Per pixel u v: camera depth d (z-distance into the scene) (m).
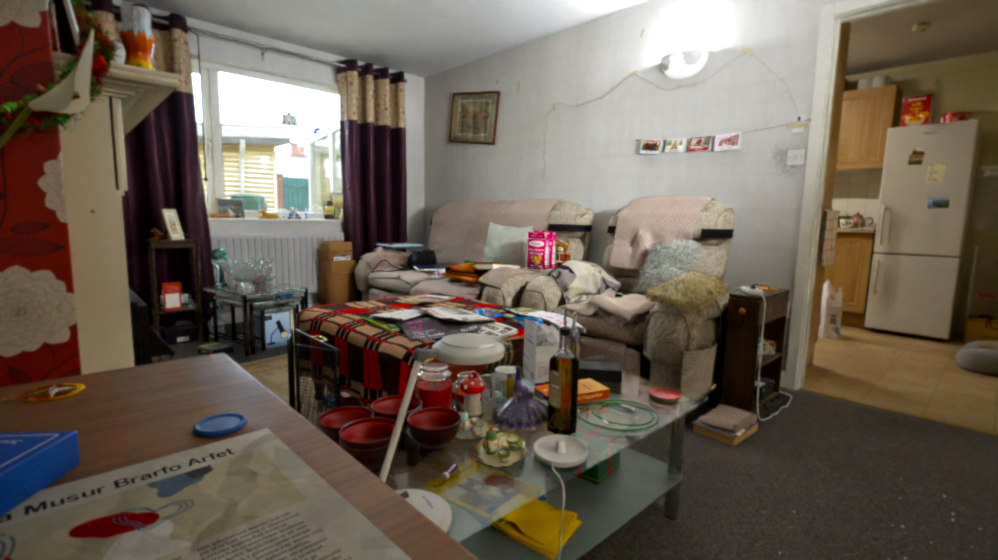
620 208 3.471
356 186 4.503
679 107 3.100
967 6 3.195
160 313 3.271
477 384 1.267
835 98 2.915
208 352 3.135
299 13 3.530
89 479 0.238
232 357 3.108
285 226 4.289
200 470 0.249
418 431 1.063
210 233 3.804
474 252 4.136
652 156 3.261
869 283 4.313
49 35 0.860
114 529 0.201
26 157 0.856
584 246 3.469
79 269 1.038
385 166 4.720
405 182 4.861
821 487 1.716
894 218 4.046
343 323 2.049
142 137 3.441
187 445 0.276
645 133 3.287
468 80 4.588
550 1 3.250
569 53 3.704
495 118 4.314
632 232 2.967
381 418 1.073
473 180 4.637
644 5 3.227
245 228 4.067
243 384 0.376
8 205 0.847
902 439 2.116
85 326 1.055
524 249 3.598
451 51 4.272
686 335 2.135
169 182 3.636
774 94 2.697
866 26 3.549
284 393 2.486
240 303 3.196
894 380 2.924
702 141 2.965
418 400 1.229
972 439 2.131
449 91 4.810
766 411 2.400
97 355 1.074
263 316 3.246
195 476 0.243
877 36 3.732
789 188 2.675
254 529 0.203
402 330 1.909
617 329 2.375
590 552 1.355
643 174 3.320
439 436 1.065
